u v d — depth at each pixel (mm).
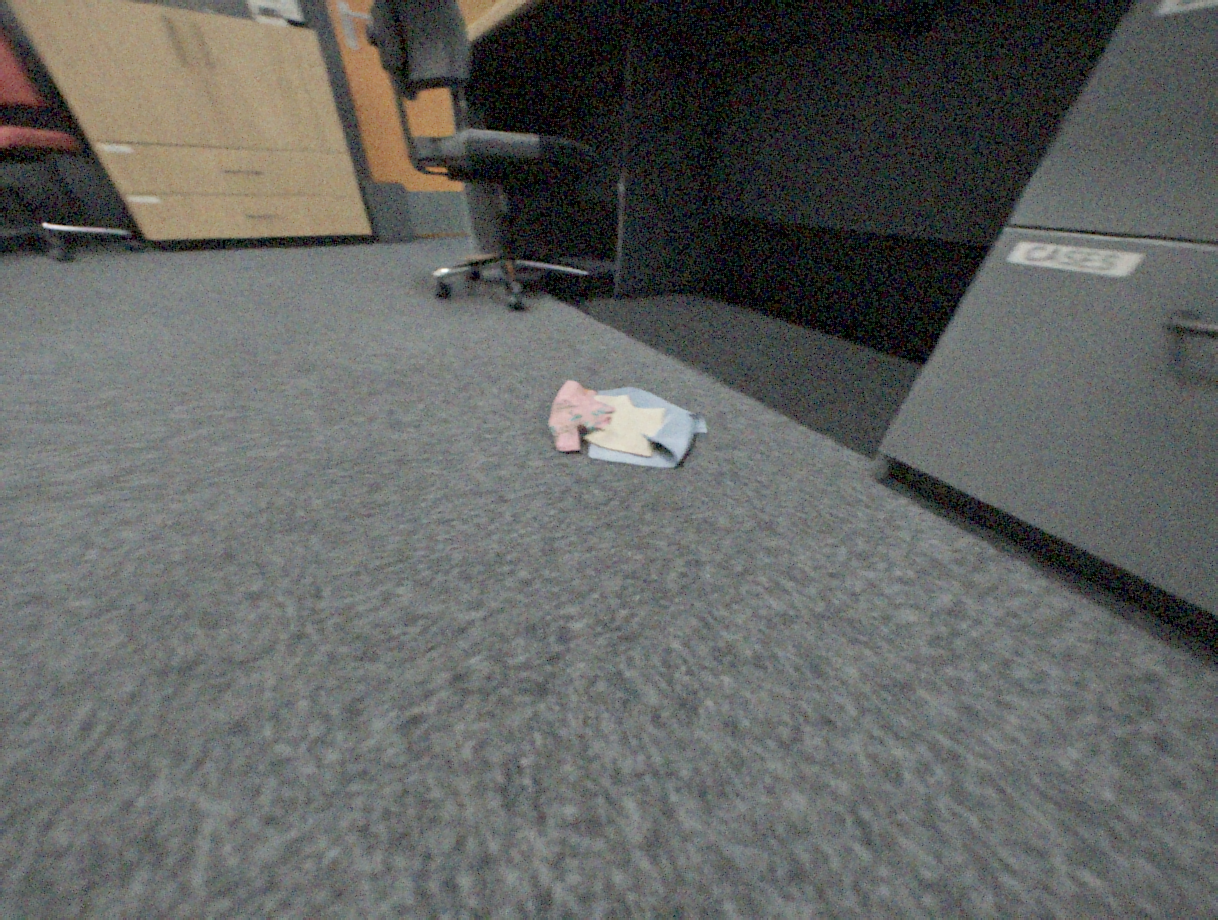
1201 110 316
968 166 871
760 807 298
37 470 594
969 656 399
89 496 551
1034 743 338
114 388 813
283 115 1963
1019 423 461
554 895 259
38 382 825
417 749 322
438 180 2631
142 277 1588
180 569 457
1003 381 462
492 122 1686
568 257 2265
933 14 848
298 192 2135
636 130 1225
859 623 426
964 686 375
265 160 2014
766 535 528
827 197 1125
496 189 1940
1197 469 368
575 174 2079
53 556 467
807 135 1121
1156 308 360
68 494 554
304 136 2036
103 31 1609
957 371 495
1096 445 416
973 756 329
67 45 1587
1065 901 263
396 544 497
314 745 322
